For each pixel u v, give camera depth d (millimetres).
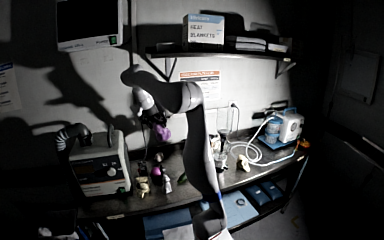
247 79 1200
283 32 1159
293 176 2013
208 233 447
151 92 518
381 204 936
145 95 725
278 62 1242
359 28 1058
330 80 1571
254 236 1299
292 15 1127
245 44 861
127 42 815
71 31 570
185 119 1141
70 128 654
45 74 711
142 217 1182
